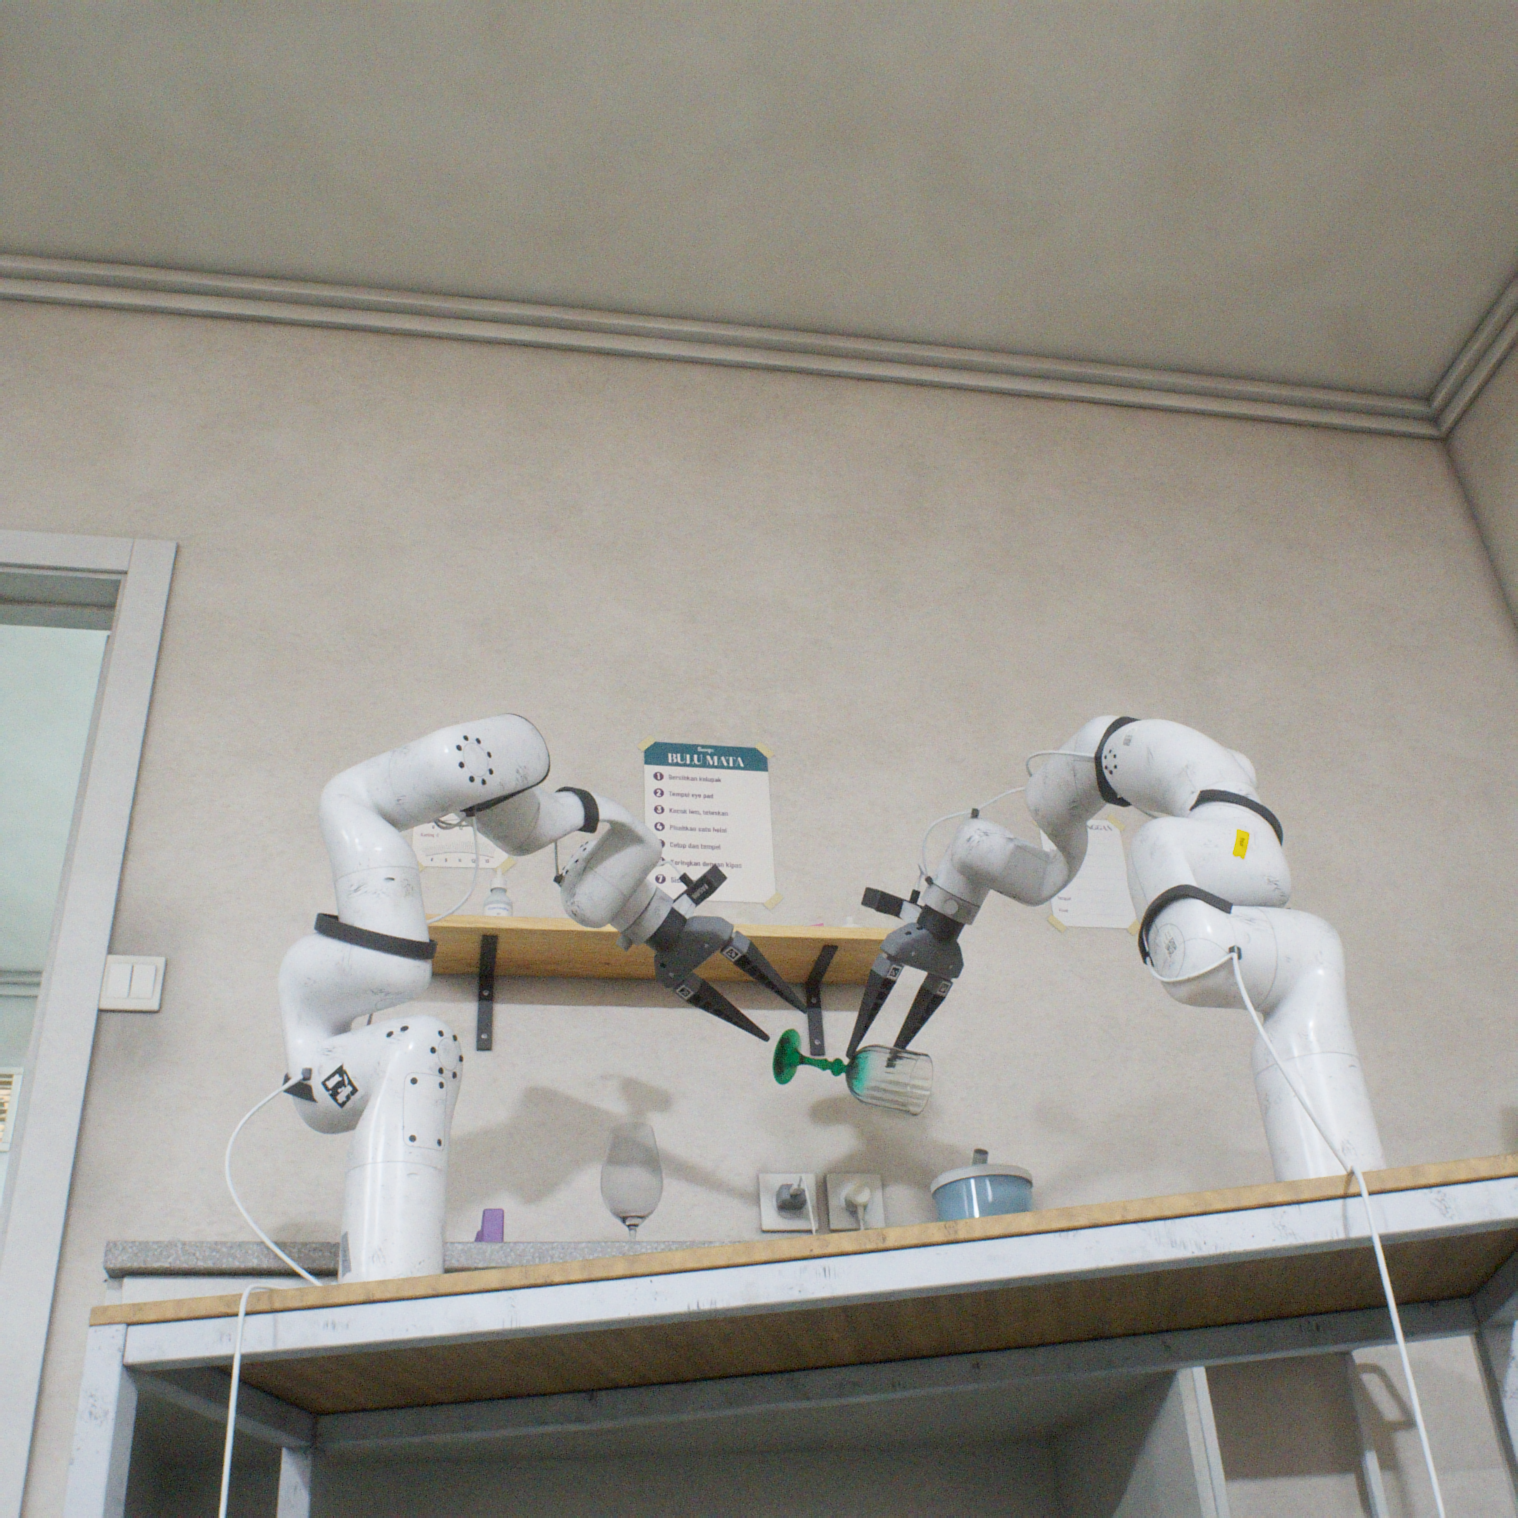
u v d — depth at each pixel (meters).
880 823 2.741
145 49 2.662
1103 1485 2.032
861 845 2.711
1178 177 3.019
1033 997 2.618
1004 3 2.696
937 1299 1.357
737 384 3.237
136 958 2.354
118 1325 1.271
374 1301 1.253
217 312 3.057
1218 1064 2.616
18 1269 2.091
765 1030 2.497
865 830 2.728
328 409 2.998
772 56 2.755
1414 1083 2.667
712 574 2.962
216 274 3.060
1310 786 2.966
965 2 2.690
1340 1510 2.263
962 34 2.741
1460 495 3.487
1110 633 3.072
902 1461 2.168
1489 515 3.402
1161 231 3.125
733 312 3.234
